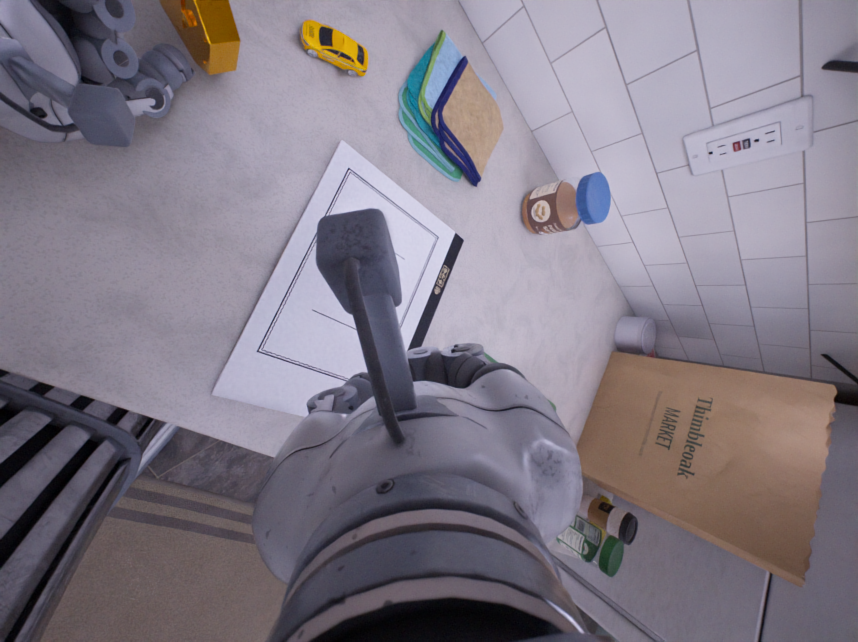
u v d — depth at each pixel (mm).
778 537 468
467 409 98
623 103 441
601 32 388
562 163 566
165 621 1036
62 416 454
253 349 314
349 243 75
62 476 401
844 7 294
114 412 572
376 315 87
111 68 198
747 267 567
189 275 285
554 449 93
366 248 74
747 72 358
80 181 242
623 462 645
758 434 540
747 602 650
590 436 712
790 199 444
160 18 261
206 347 296
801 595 614
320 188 339
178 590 1049
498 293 527
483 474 77
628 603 760
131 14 194
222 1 225
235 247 303
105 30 188
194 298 288
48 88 160
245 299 312
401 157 400
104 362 257
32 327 234
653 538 792
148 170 264
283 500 89
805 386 533
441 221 435
